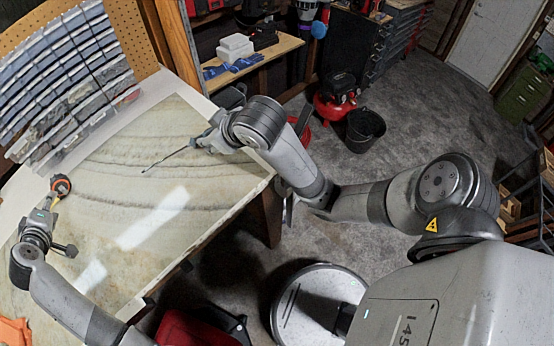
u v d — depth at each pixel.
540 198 0.792
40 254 0.199
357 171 1.579
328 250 1.262
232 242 1.269
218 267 1.180
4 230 0.339
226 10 0.894
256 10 0.934
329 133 1.770
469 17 2.014
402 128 1.851
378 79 2.261
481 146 1.803
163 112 0.615
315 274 0.954
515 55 1.802
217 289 1.108
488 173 1.614
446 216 0.187
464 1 1.958
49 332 0.236
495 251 0.115
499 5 1.614
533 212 1.149
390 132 1.813
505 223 1.270
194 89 0.678
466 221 0.167
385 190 0.323
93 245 0.381
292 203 0.887
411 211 0.257
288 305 0.872
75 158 0.511
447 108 2.089
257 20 1.100
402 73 2.393
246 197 0.475
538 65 1.457
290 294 0.899
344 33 1.570
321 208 0.480
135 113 0.616
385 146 1.722
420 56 2.751
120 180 0.480
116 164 0.506
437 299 0.137
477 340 0.080
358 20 1.405
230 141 0.360
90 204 0.435
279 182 0.578
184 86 0.688
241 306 1.064
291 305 0.871
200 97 0.654
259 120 0.282
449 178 0.206
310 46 1.724
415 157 1.674
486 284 0.102
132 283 0.350
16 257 0.153
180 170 0.505
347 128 1.572
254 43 1.053
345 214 0.423
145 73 0.710
